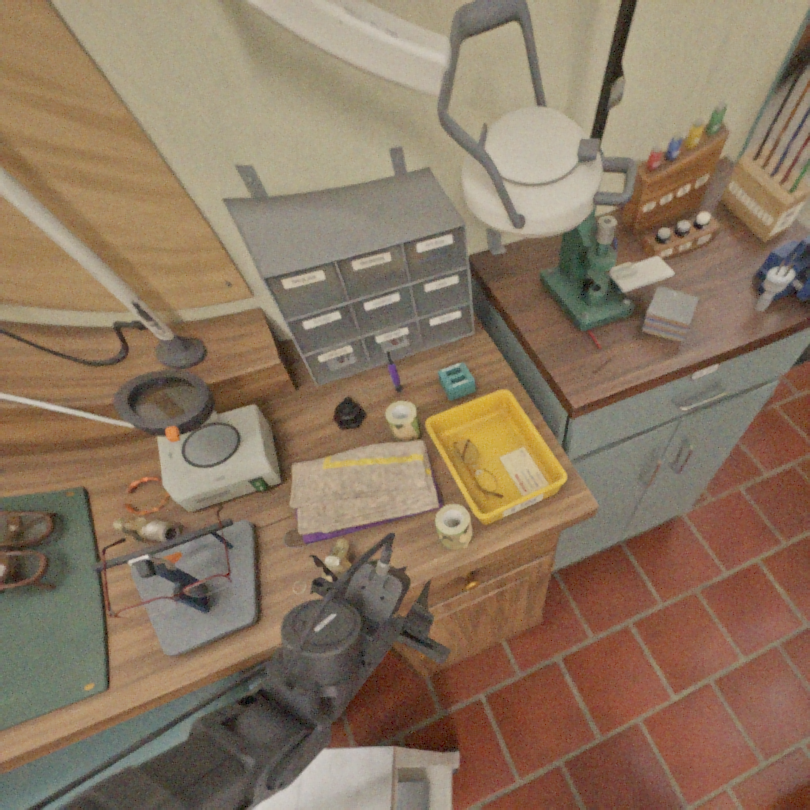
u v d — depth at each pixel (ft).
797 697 4.422
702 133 2.858
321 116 2.208
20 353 2.380
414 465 2.282
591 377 2.431
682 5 2.645
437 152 2.431
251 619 2.007
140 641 2.022
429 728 4.317
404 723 4.337
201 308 2.540
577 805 4.036
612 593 4.896
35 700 1.923
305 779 1.736
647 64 2.681
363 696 4.444
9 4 1.970
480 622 3.502
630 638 4.685
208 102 2.118
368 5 1.576
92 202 2.189
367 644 1.427
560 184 1.581
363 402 2.617
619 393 2.413
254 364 2.429
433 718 4.362
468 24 1.645
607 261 2.375
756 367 2.955
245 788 1.070
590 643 4.668
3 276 2.319
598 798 4.058
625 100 2.713
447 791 3.497
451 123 1.481
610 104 2.035
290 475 2.401
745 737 4.274
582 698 4.432
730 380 2.948
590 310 2.576
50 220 2.034
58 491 2.332
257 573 2.160
